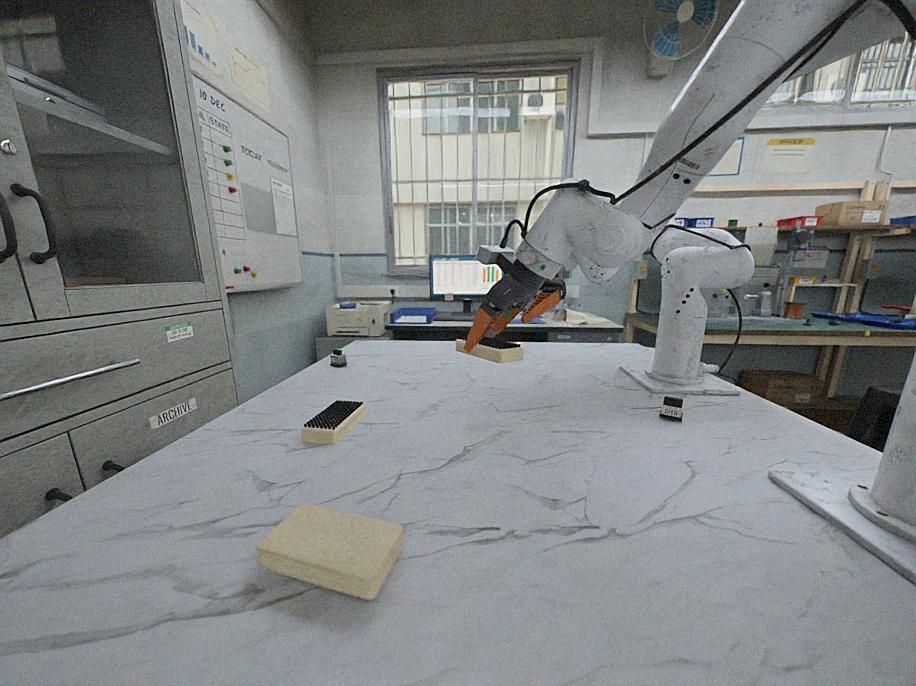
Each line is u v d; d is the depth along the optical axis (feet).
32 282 1.904
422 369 3.126
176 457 1.669
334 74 7.777
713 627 0.867
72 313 2.092
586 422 2.030
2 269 1.785
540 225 1.621
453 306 8.767
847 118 7.027
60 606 0.929
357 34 7.555
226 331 3.352
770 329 5.934
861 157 7.270
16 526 1.854
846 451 1.697
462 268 7.725
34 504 1.927
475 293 7.811
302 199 7.408
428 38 7.456
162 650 0.820
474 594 0.958
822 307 8.014
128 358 2.426
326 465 1.595
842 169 7.349
